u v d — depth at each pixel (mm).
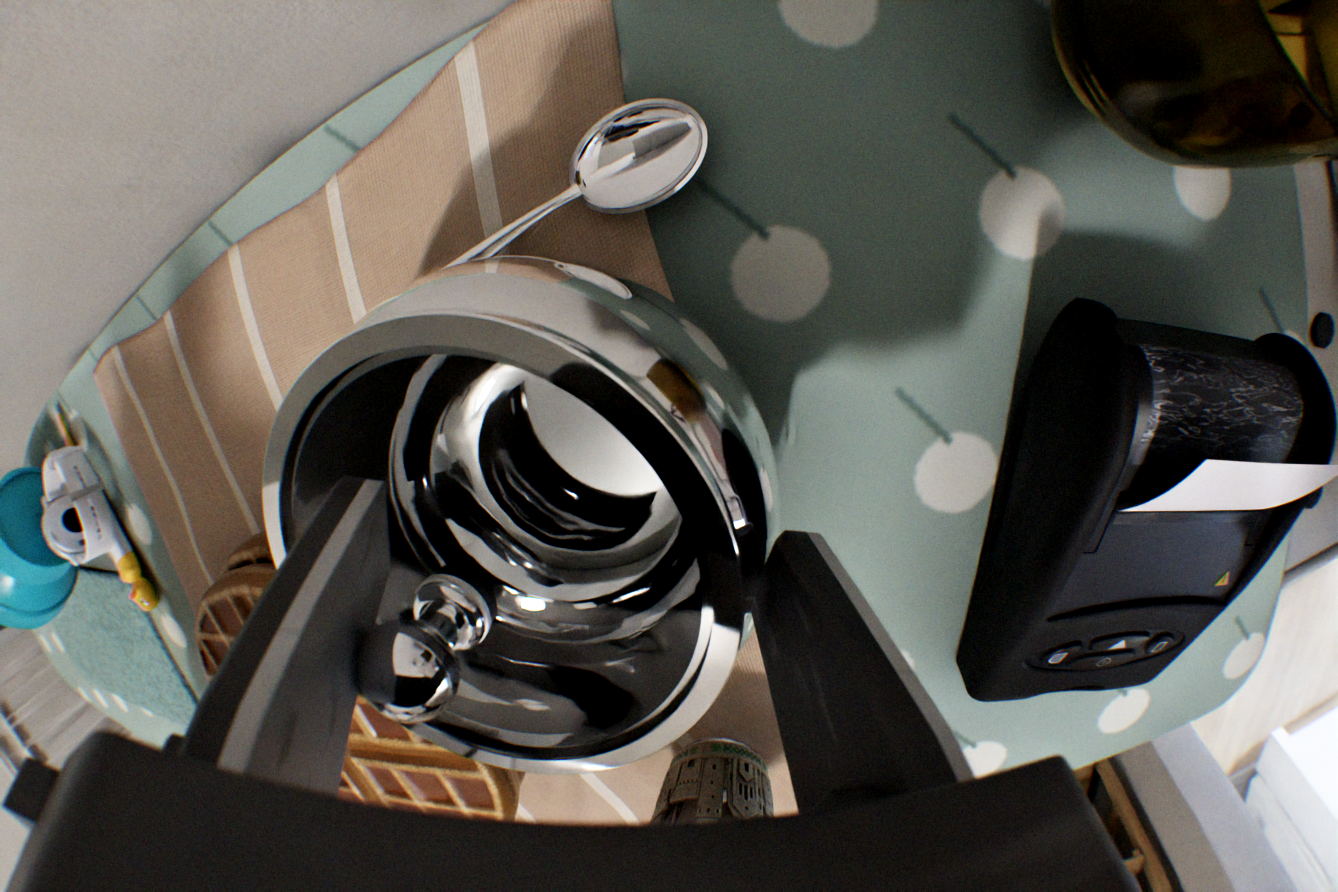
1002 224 138
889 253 146
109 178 147
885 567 177
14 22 52
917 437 161
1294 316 125
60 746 620
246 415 192
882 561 176
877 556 176
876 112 133
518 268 100
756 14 128
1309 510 164
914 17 121
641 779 226
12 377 231
